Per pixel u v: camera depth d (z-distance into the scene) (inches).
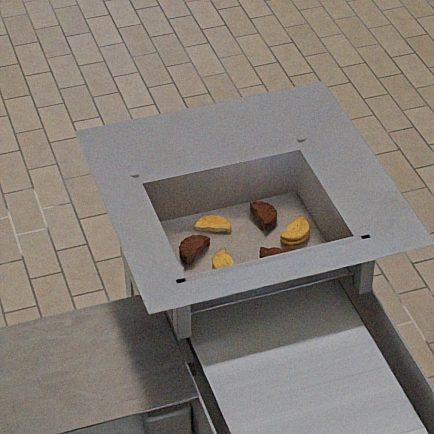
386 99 208.00
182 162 68.03
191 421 62.66
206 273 61.23
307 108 70.55
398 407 60.93
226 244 67.24
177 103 207.27
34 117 204.36
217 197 68.98
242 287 58.74
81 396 59.55
